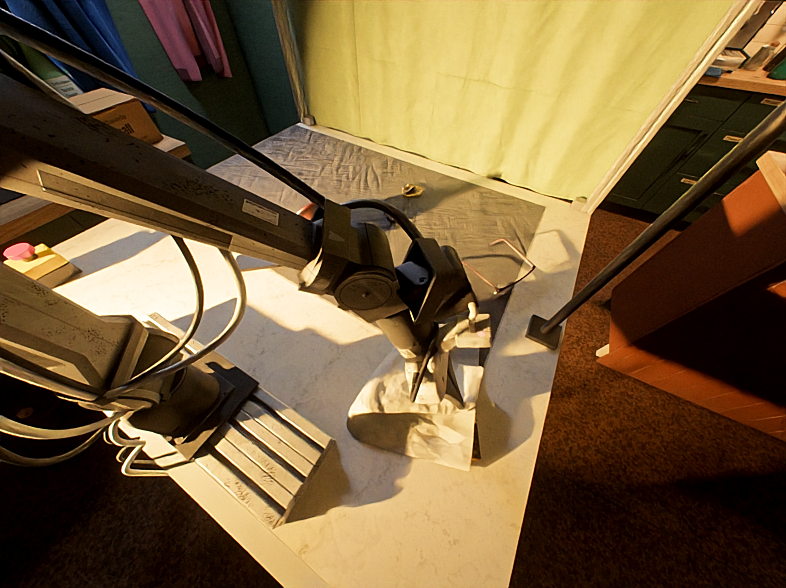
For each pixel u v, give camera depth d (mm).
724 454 1216
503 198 808
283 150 943
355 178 851
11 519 1024
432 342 283
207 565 962
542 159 771
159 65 1248
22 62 941
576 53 592
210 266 618
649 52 545
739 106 1553
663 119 570
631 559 1002
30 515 1031
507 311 567
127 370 266
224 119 1588
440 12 662
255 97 1699
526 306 576
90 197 121
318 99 998
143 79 1219
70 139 113
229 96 1563
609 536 1038
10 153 103
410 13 689
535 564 986
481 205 785
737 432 1272
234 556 976
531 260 658
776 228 848
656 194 2010
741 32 1510
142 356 290
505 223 739
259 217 159
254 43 1451
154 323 490
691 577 980
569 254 674
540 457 1186
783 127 216
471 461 404
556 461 1179
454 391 360
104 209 126
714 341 1059
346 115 994
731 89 1517
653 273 1322
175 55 1269
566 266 649
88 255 627
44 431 207
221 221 144
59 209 777
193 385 351
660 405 1335
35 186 114
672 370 1259
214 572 952
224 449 370
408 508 369
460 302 241
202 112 1474
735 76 1501
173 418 350
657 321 1155
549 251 678
